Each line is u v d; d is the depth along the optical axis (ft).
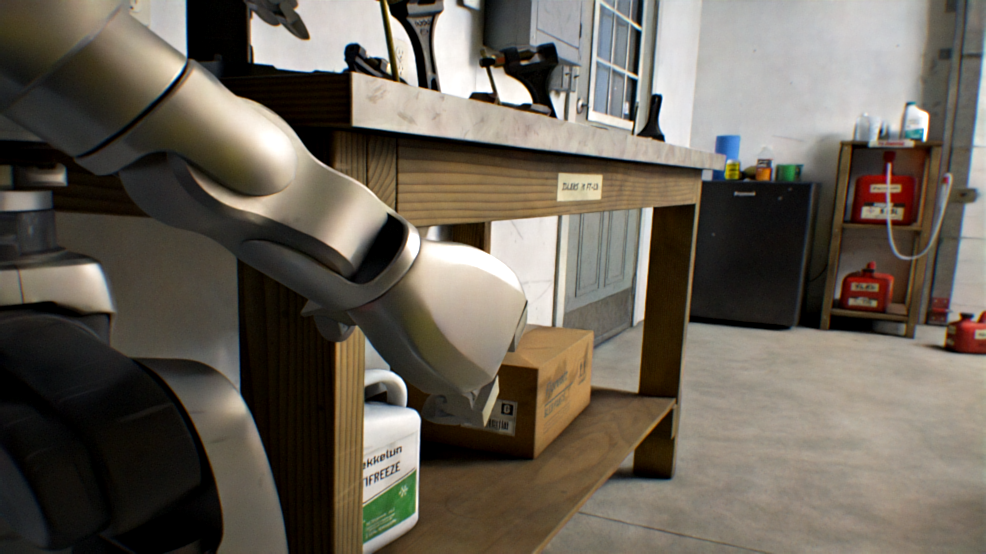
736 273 11.450
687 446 6.279
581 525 4.790
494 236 6.845
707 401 7.595
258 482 1.231
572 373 4.736
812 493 5.360
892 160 11.032
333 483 1.802
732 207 11.330
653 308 5.423
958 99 11.416
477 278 1.165
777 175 11.556
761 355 9.717
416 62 2.026
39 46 0.699
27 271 1.205
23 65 0.698
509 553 3.122
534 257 7.751
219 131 0.835
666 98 11.676
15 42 0.686
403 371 1.139
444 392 1.160
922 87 11.759
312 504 1.838
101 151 0.800
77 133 0.781
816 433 6.684
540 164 2.684
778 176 11.534
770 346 10.276
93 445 1.025
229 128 0.844
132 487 1.053
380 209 1.017
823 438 6.553
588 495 3.762
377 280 1.007
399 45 5.133
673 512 5.011
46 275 1.228
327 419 1.776
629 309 11.311
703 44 13.114
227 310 4.041
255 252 0.957
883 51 11.921
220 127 0.836
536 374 4.082
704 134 13.332
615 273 10.437
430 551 3.123
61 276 1.248
